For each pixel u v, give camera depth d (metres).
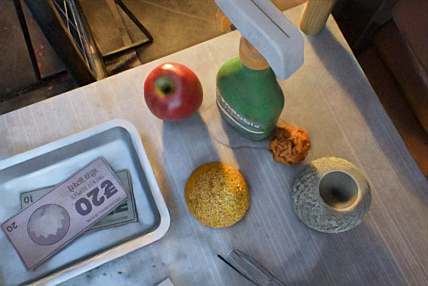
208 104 0.538
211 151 0.521
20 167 0.492
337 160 0.451
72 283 0.481
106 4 1.334
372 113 0.533
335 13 0.693
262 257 0.487
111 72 1.271
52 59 1.282
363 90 0.542
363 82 0.545
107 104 0.538
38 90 1.256
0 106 1.241
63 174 0.513
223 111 0.505
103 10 1.326
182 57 0.556
